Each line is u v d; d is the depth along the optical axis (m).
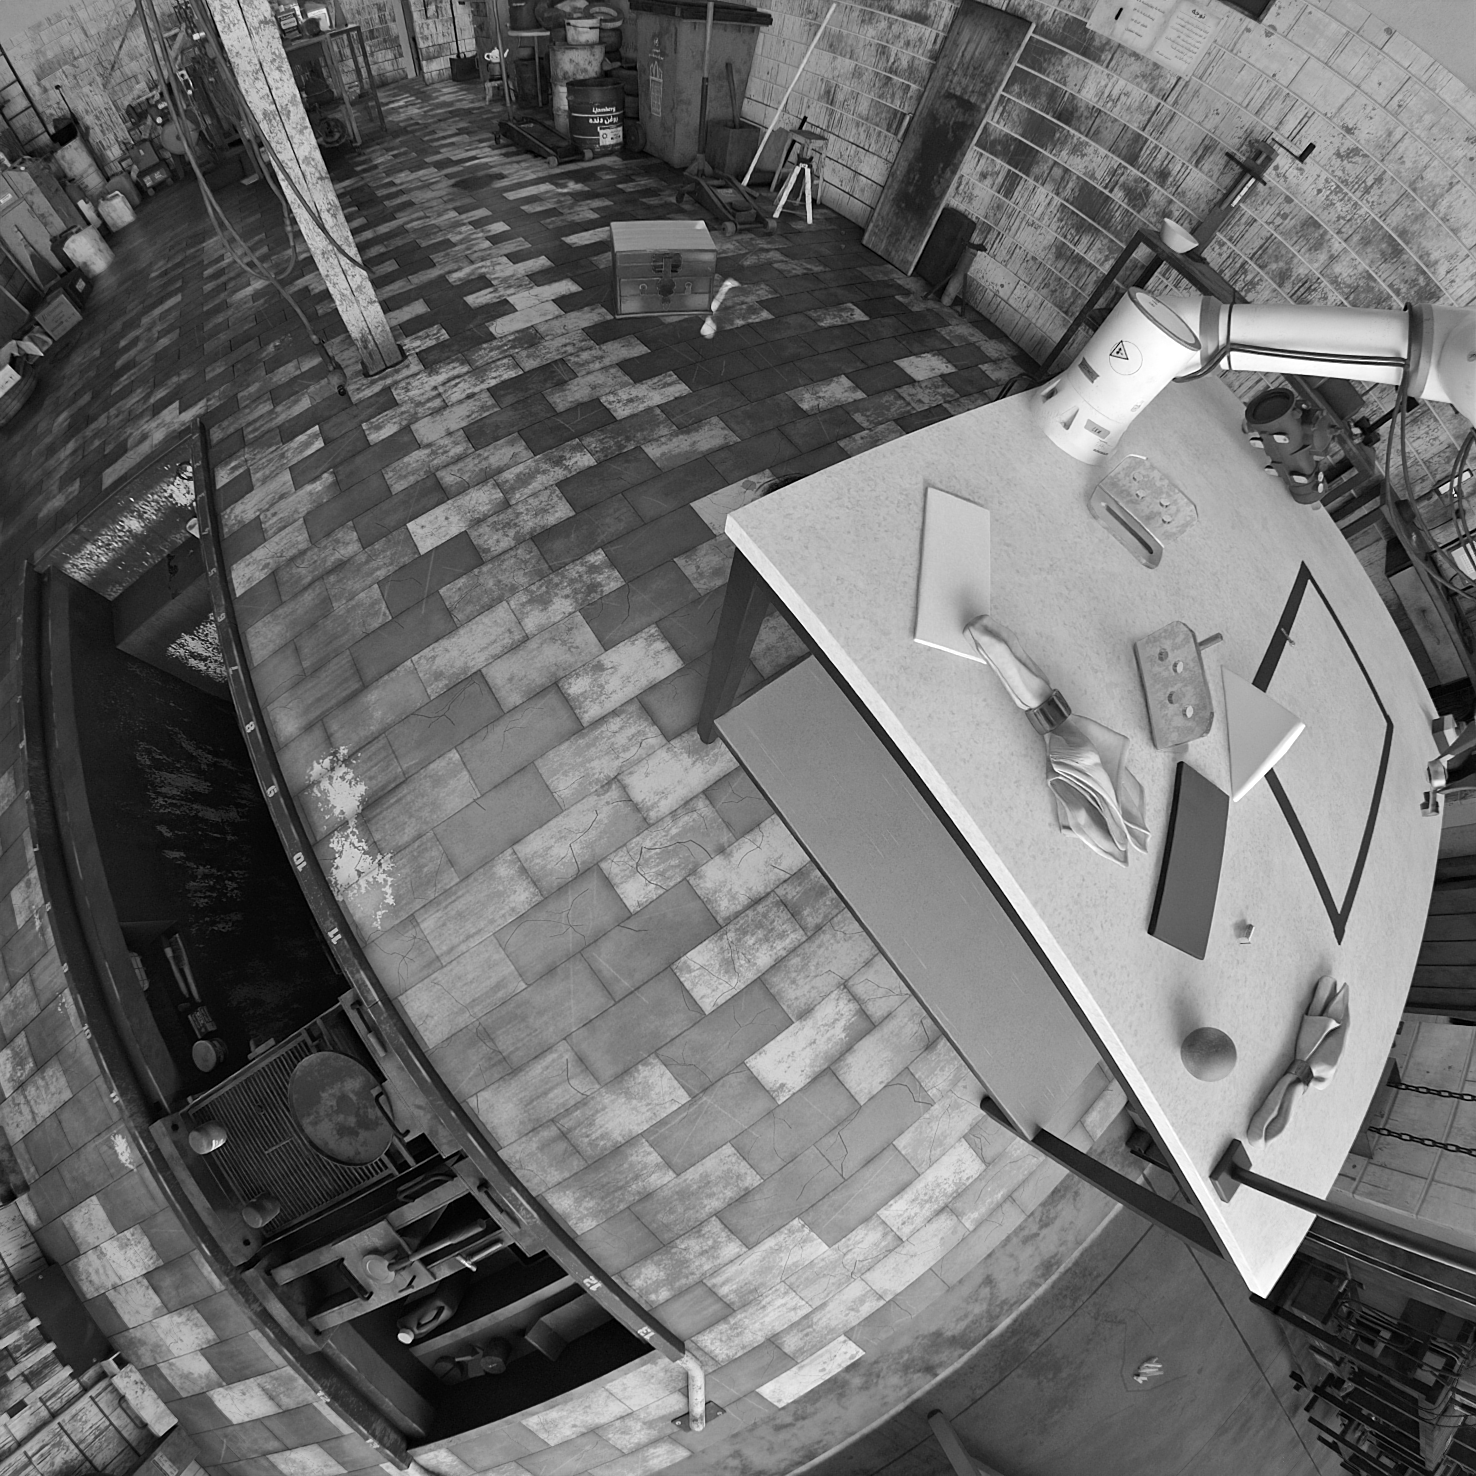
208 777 1.706
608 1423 0.687
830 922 1.163
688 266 1.478
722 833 1.184
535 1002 1.017
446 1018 0.971
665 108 1.842
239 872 1.630
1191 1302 0.916
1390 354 0.259
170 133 1.512
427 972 0.992
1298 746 0.527
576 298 1.648
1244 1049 0.393
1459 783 0.402
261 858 1.825
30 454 1.091
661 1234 0.897
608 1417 0.695
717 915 1.132
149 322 1.389
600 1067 0.999
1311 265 0.825
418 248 1.680
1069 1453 0.701
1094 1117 1.100
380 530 1.259
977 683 0.453
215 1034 1.108
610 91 1.779
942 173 1.549
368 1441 0.500
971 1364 0.836
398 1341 0.810
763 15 1.364
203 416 1.279
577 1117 0.957
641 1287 0.845
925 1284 0.917
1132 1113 1.095
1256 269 0.988
